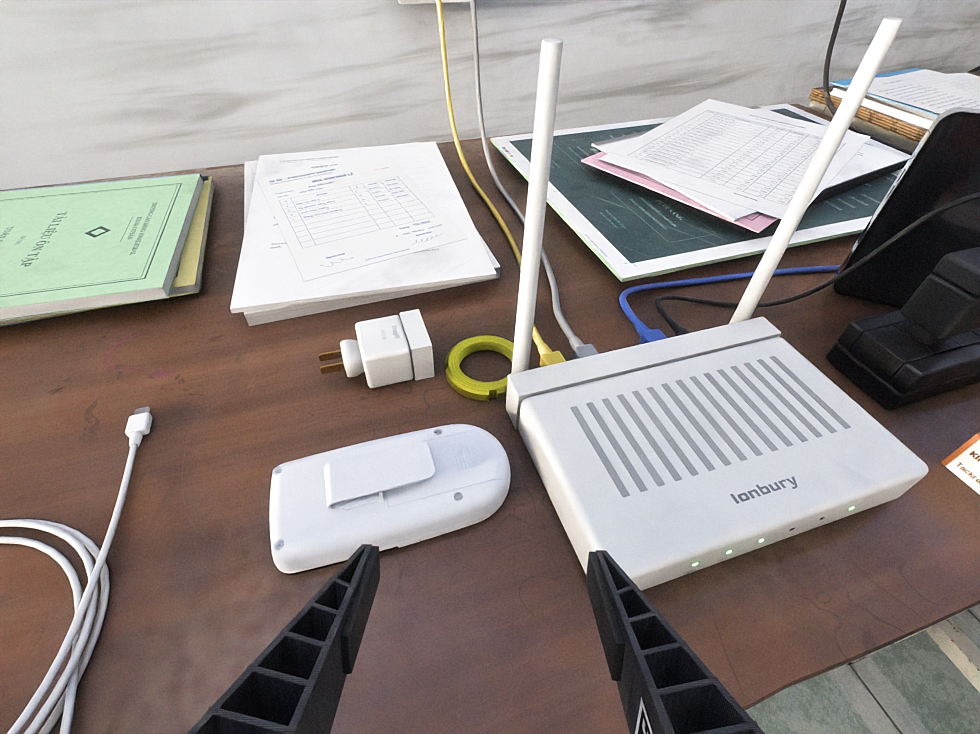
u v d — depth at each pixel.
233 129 0.603
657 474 0.244
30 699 0.203
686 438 0.260
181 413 0.313
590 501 0.233
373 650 0.218
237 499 0.270
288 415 0.312
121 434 0.300
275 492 0.250
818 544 0.256
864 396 0.331
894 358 0.308
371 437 0.301
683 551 0.217
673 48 0.705
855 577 0.244
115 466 0.284
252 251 0.419
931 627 0.778
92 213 0.445
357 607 0.117
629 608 0.125
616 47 0.679
